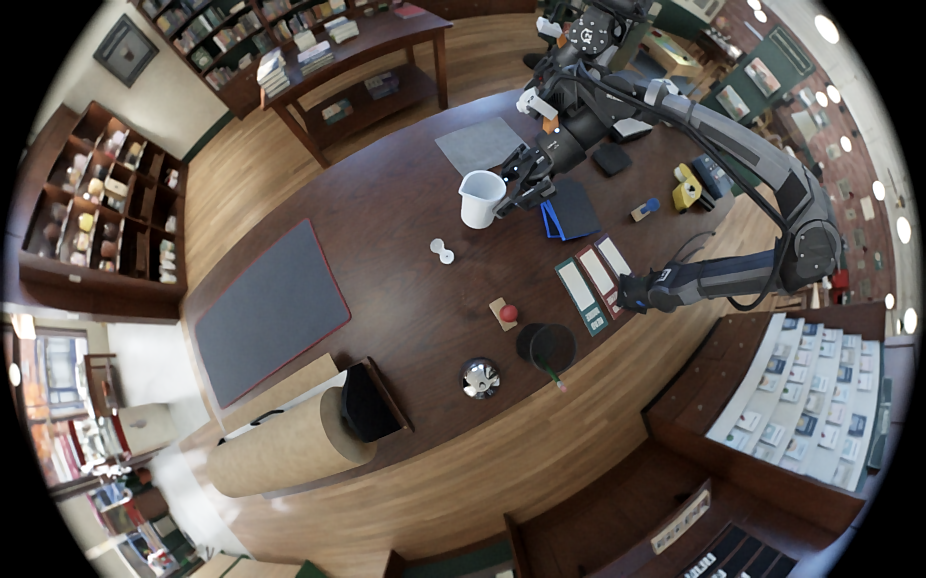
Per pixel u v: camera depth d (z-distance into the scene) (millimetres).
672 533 435
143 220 865
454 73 1618
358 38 791
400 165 483
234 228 1418
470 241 462
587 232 427
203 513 974
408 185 476
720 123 101
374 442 344
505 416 1291
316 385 375
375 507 1185
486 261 458
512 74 1630
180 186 1374
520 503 1206
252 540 1008
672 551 388
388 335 439
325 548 1087
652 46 1437
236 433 345
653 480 901
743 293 174
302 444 249
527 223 469
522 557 827
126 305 676
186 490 1002
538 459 1253
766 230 1541
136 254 756
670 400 1111
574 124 244
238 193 1460
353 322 440
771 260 124
